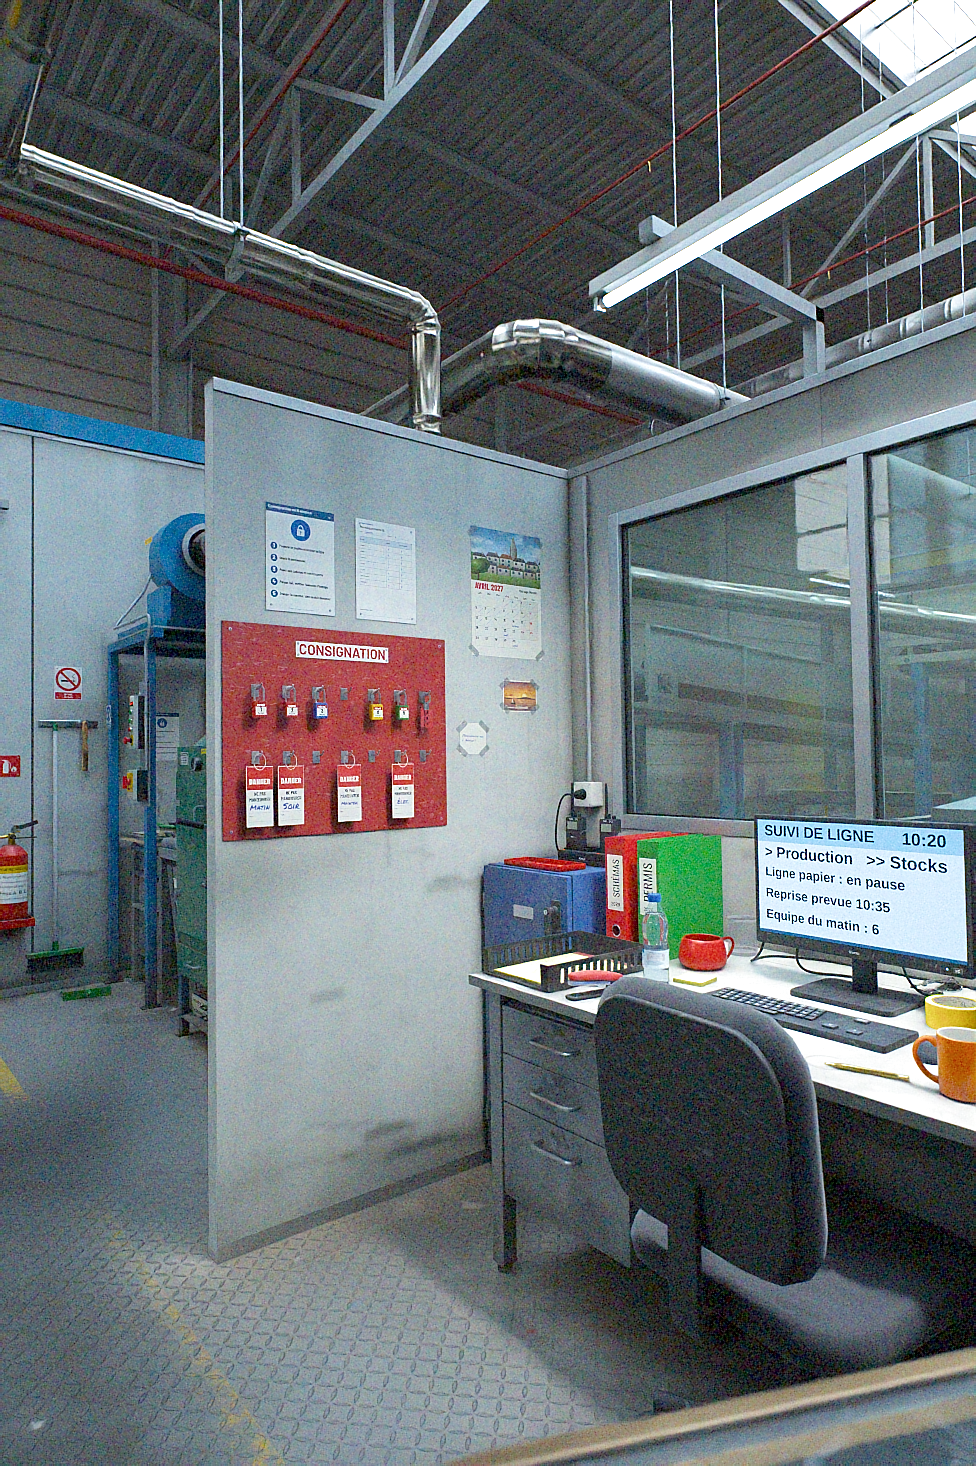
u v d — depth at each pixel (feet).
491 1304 6.764
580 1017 6.231
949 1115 4.318
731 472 8.397
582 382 13.021
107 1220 8.088
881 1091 4.636
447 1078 8.865
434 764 8.872
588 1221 6.383
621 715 9.494
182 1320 6.623
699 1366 6.046
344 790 8.123
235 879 7.562
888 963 6.177
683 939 7.400
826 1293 4.382
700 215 6.192
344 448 8.366
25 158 7.983
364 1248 7.564
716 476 8.534
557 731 9.954
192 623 16.711
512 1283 7.030
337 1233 7.810
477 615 9.292
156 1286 7.058
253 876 7.664
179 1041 13.245
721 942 7.315
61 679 16.646
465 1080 9.002
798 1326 4.100
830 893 6.525
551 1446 1.196
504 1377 5.965
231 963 7.519
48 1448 5.403
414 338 10.747
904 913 6.088
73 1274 7.240
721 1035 4.109
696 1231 4.296
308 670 8.039
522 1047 6.977
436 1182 8.724
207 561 7.649
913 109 5.062
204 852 12.646
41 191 8.188
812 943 6.641
